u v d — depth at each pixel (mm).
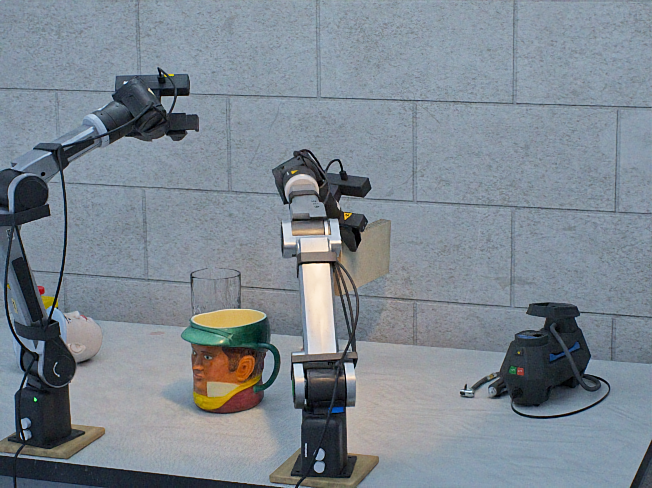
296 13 3146
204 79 3245
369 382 2876
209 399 2694
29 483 2513
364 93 3128
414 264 3160
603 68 2951
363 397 2787
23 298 2467
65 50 3346
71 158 2485
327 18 3125
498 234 3086
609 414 2675
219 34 3214
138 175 3342
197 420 2671
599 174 2993
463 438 2561
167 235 3345
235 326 2671
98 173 3375
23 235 3472
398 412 2700
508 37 3004
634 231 2990
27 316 2476
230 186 3271
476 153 3070
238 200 3270
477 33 3024
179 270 3351
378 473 2405
